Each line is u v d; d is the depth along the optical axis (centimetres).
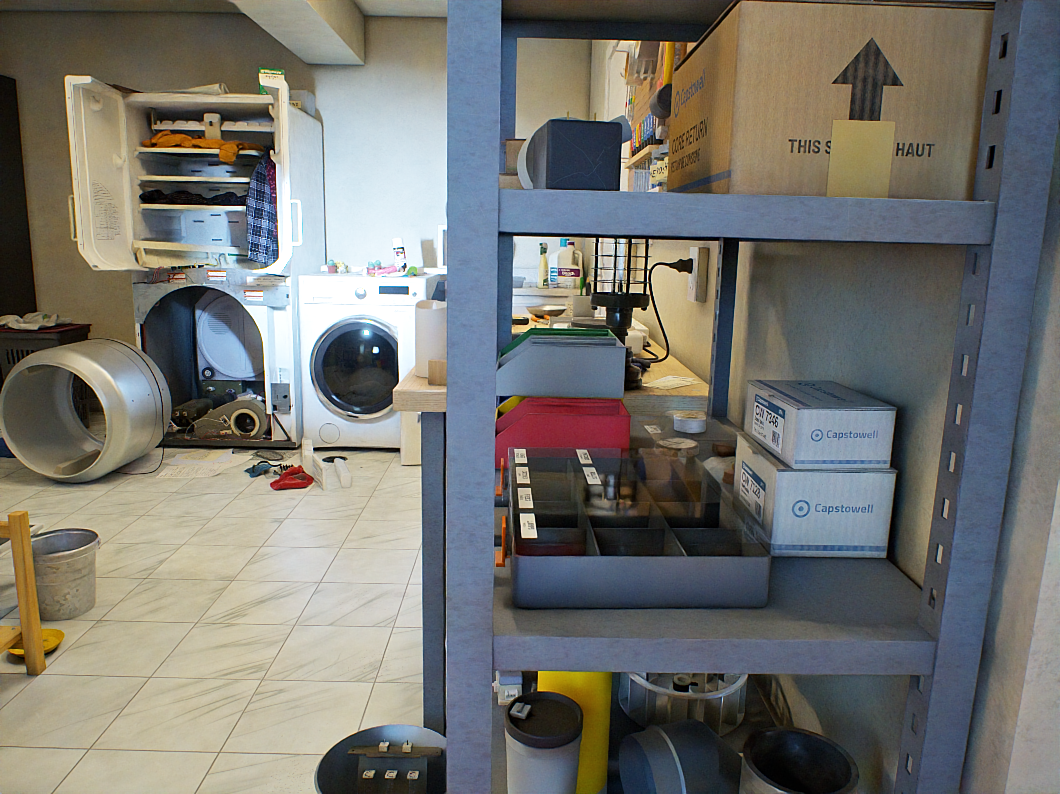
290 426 425.9
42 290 496.2
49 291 496.4
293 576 272.2
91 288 496.3
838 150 58.5
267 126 413.9
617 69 334.2
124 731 184.8
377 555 292.0
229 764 174.4
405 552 295.4
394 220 489.6
